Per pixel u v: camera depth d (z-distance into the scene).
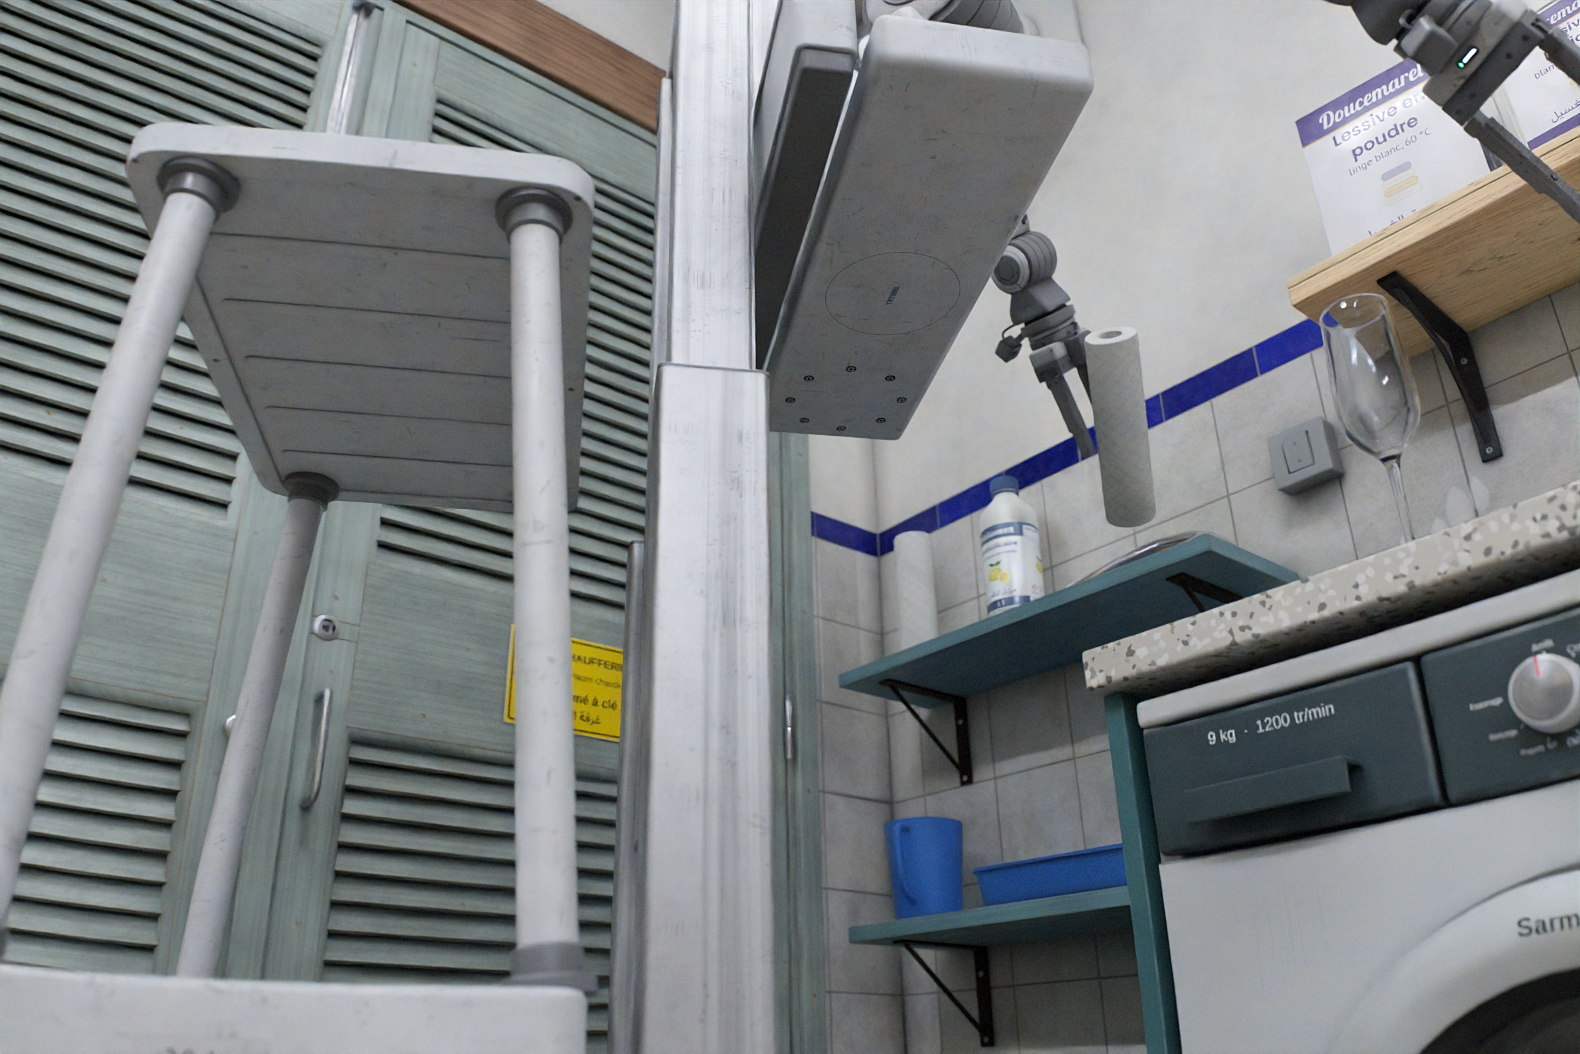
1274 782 0.793
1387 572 0.781
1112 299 1.847
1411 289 1.289
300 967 1.320
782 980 1.718
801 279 1.104
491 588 1.632
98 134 1.495
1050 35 2.091
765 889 0.694
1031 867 1.473
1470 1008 0.646
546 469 0.714
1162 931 0.890
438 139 1.842
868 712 2.004
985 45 0.871
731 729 0.729
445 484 1.174
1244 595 1.496
